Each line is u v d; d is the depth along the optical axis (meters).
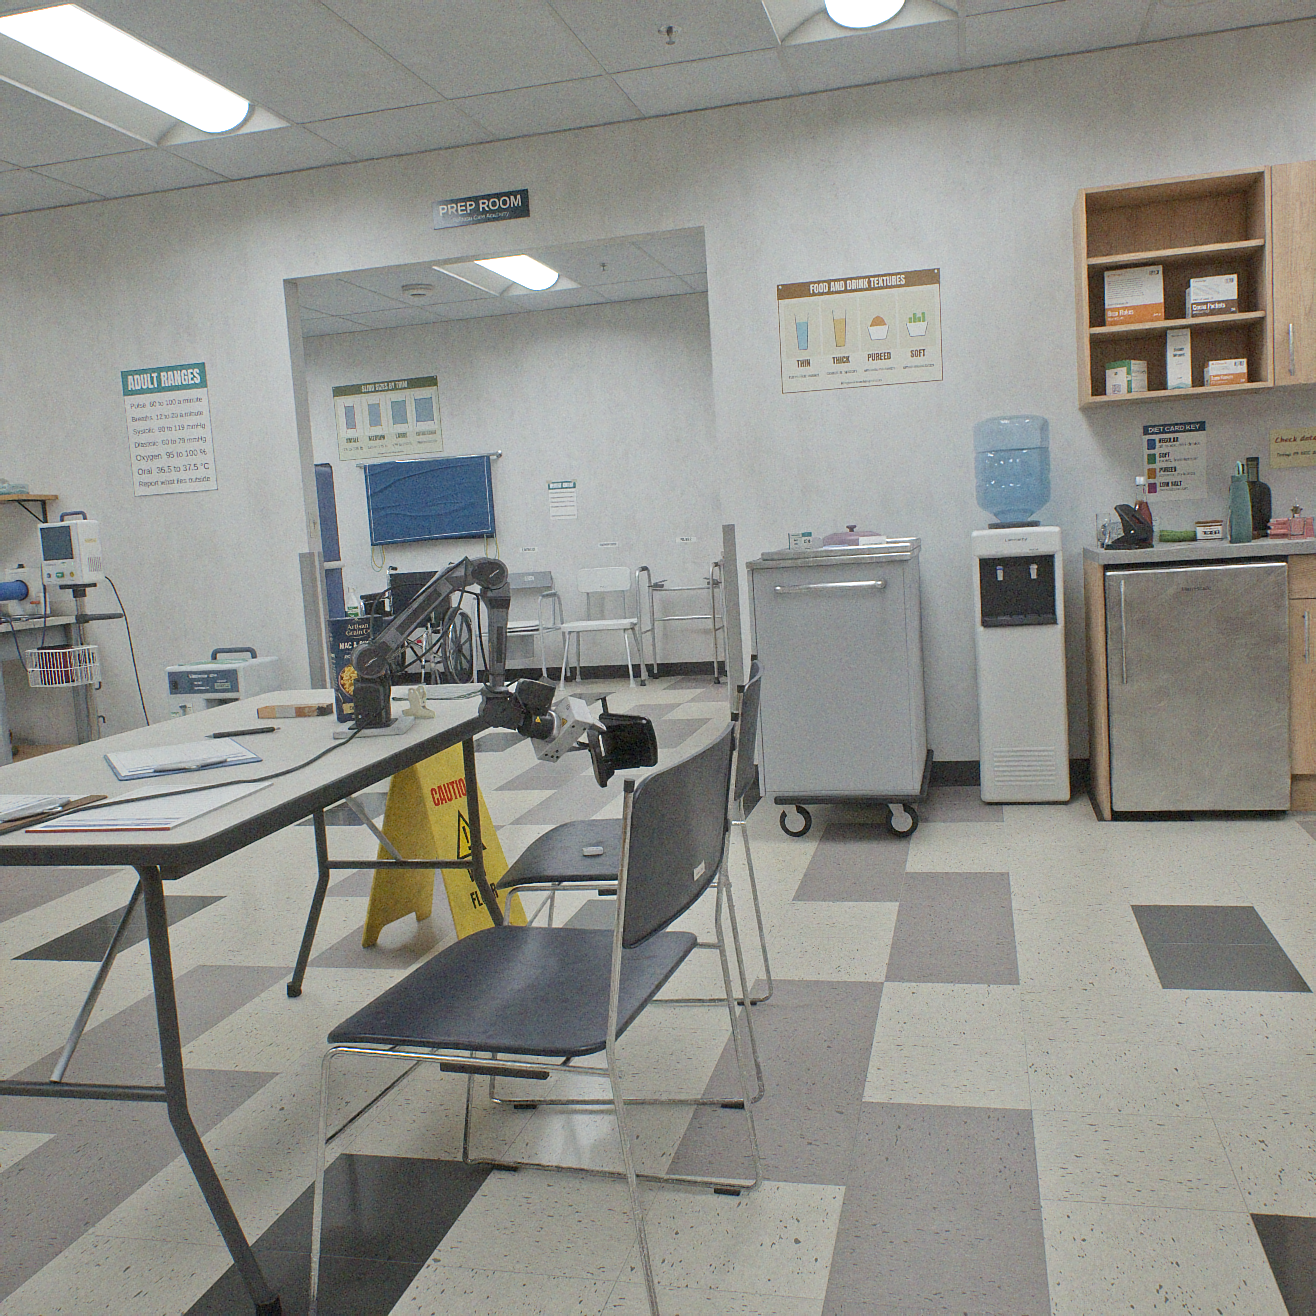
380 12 3.782
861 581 4.099
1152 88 4.485
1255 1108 2.226
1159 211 4.498
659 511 8.996
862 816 4.548
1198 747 4.126
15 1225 2.112
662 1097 2.424
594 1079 2.523
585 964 1.904
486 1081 2.547
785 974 3.031
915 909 3.455
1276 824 4.071
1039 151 4.600
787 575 4.156
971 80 4.628
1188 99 4.462
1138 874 3.636
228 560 5.612
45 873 4.517
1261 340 4.283
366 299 8.198
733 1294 1.792
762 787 4.262
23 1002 3.192
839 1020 2.735
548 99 4.640
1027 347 4.690
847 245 4.804
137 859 1.583
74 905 4.067
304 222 5.334
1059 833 4.138
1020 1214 1.945
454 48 4.098
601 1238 1.956
